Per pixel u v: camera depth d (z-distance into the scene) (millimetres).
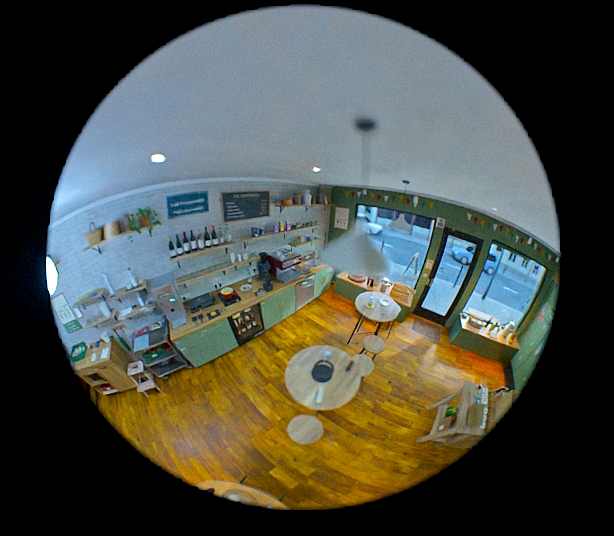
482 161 253
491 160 197
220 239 1989
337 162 1125
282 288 2583
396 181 1519
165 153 478
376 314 1878
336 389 968
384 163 904
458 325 1940
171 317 1482
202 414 968
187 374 1483
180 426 634
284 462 570
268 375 1830
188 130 353
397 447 552
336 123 443
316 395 863
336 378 1075
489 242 1443
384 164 931
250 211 2337
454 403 765
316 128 509
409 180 1262
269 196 2493
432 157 505
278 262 2614
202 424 822
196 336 1559
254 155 931
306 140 667
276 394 1541
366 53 78
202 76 112
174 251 1495
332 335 2664
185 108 210
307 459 626
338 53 94
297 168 1514
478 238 1632
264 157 1012
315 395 922
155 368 1258
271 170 1619
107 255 799
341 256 549
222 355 2028
